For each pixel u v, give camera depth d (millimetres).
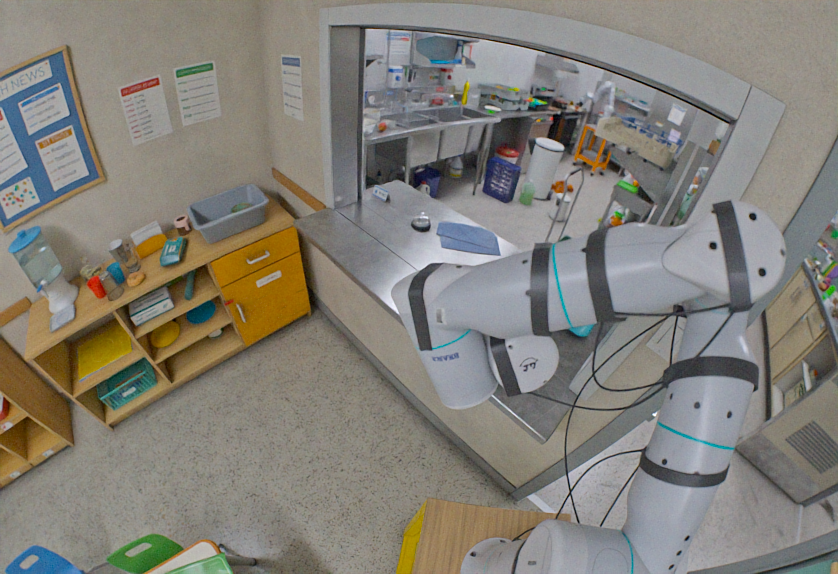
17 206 776
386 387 1824
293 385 1764
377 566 1140
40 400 1057
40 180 825
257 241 1509
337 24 848
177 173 1367
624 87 4559
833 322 1281
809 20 152
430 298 422
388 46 2326
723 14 255
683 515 228
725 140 373
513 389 443
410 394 1715
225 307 1607
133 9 751
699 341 277
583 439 911
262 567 1057
